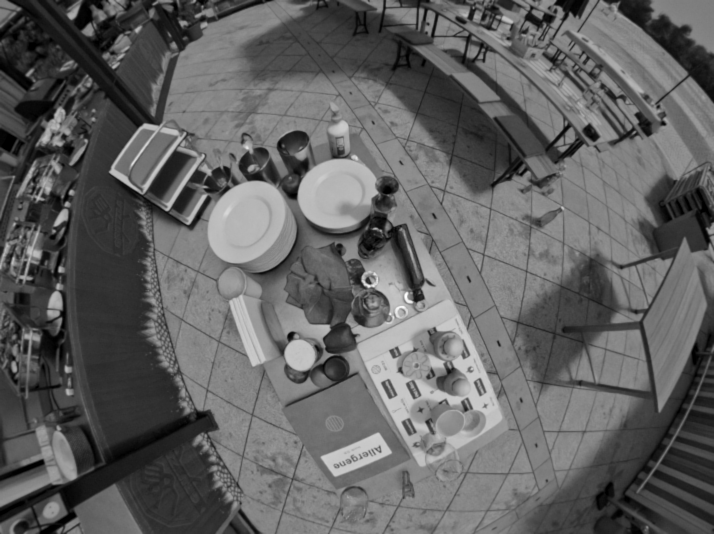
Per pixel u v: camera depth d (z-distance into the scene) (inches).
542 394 55.17
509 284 62.50
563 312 61.04
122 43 47.28
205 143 71.54
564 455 49.46
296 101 76.27
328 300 26.74
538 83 44.93
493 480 48.67
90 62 25.52
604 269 65.08
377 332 26.37
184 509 25.09
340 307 25.20
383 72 81.86
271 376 24.75
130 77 53.03
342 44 88.42
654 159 88.73
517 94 84.17
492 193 69.32
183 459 35.09
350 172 28.77
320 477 48.83
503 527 43.14
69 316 22.75
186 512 24.91
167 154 40.39
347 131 27.17
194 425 43.34
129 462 20.22
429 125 74.57
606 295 62.77
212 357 55.26
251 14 107.06
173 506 23.42
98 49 90.60
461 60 88.35
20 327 13.79
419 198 67.36
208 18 113.35
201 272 60.54
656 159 89.38
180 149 52.54
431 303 27.27
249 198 24.64
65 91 50.88
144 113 59.01
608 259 66.10
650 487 33.00
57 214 27.51
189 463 35.90
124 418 26.47
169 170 50.85
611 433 50.07
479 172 70.65
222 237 23.29
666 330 28.74
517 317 60.41
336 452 21.74
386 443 22.19
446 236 65.00
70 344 21.39
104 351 29.18
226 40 95.02
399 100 77.32
